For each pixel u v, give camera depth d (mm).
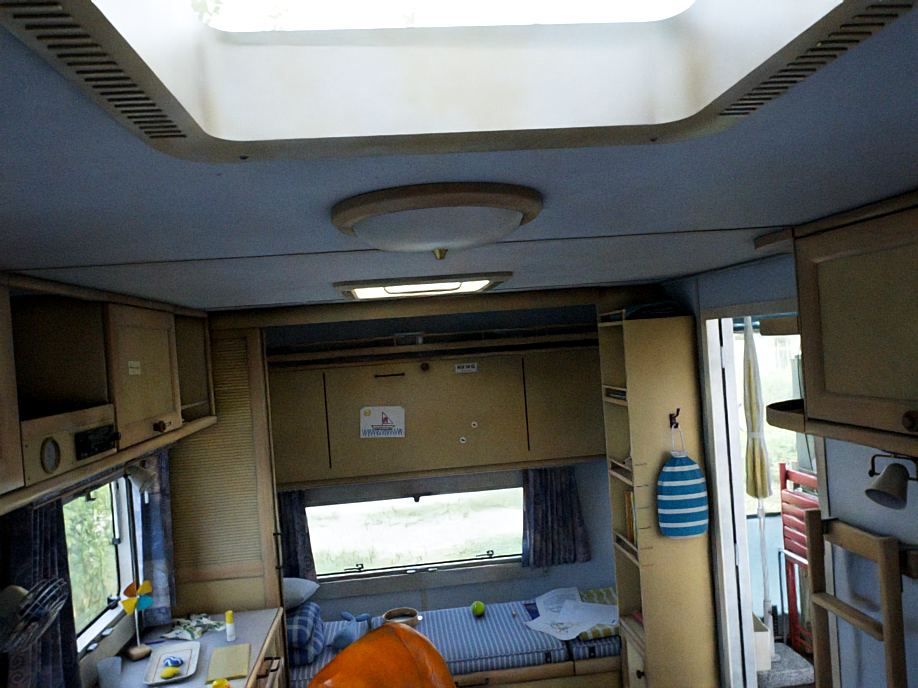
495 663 2849
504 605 3347
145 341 1956
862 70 538
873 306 1205
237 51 557
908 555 1502
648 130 597
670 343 2548
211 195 793
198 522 2647
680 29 580
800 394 3589
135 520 2420
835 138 739
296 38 562
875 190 1069
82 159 622
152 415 1969
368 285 1881
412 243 904
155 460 2458
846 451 1757
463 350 3485
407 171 748
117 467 2043
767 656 2596
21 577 1594
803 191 1034
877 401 1204
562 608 3243
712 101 543
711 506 2540
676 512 2472
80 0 324
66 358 1679
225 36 553
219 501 2651
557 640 2940
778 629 3736
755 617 2746
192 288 1777
